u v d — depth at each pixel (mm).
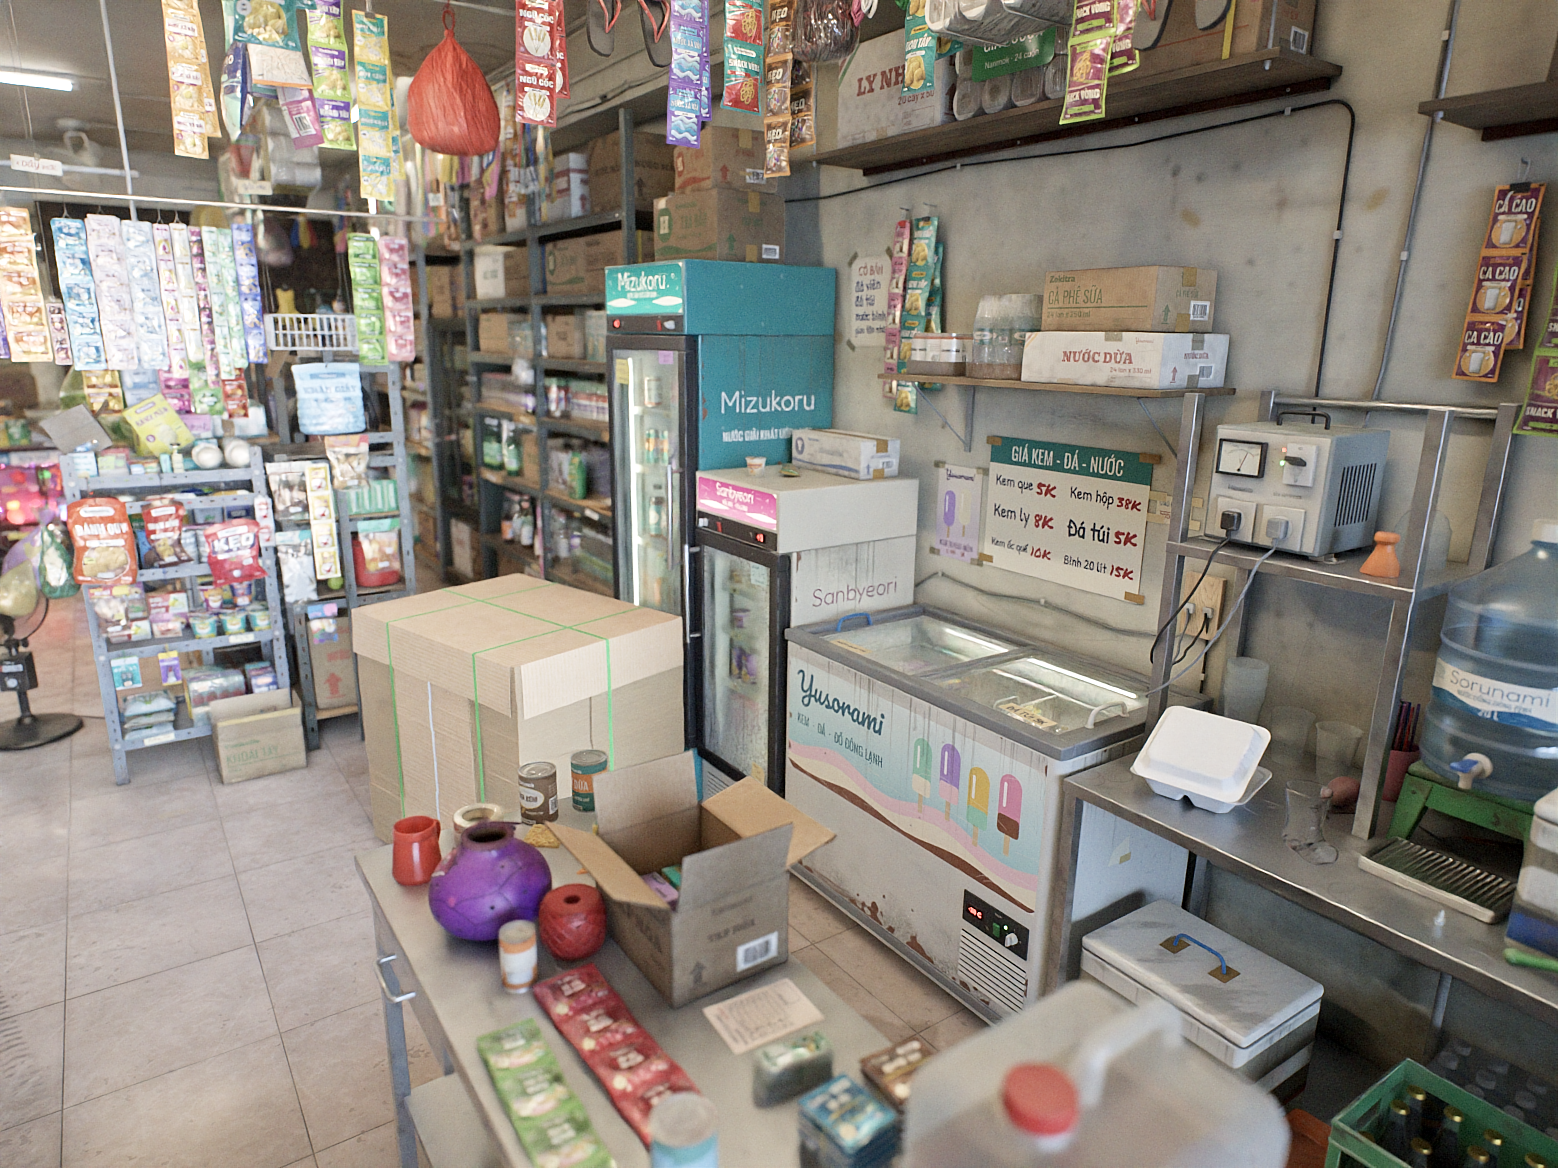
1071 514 2748
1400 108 1948
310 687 4055
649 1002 1455
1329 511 1922
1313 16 2038
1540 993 1438
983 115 2511
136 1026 2480
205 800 3666
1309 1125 2033
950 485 3129
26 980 2649
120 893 3060
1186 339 2187
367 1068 2349
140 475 3599
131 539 3539
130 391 3886
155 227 3325
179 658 5228
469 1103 1961
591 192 4199
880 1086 1236
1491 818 1731
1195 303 2239
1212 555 2038
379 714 3226
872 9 2309
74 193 3184
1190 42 2048
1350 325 2080
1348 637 2172
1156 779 2002
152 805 3623
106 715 3702
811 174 3498
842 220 3392
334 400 3720
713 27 3444
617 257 4092
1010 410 2885
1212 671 2458
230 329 3515
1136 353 2198
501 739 2782
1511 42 1787
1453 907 1645
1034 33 2085
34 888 3081
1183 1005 2000
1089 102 1904
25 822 3488
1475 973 1494
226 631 3919
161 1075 2319
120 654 3756
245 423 4366
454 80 3206
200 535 3780
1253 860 1795
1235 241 2260
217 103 5483
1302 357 2171
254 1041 2433
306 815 3563
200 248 3414
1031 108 2385
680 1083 1283
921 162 3016
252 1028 2478
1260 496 2009
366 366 3904
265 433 4419
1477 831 1912
